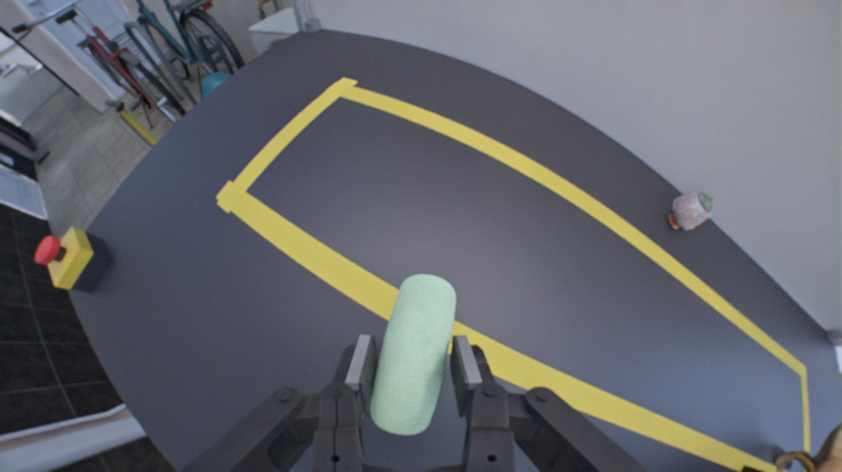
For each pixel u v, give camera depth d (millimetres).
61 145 1280
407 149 304
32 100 1533
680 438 171
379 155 299
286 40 433
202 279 228
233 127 317
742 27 116
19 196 817
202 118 329
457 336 115
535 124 342
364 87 352
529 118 346
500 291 244
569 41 268
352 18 406
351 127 316
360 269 246
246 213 262
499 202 282
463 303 238
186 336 202
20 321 428
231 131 314
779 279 259
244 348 207
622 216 290
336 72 370
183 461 148
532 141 326
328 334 221
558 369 214
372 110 330
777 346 210
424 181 287
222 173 283
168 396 173
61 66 928
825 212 146
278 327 219
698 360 210
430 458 179
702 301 245
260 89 354
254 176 282
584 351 221
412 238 261
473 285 245
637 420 186
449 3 308
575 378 210
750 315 235
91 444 361
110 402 558
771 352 207
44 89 1623
